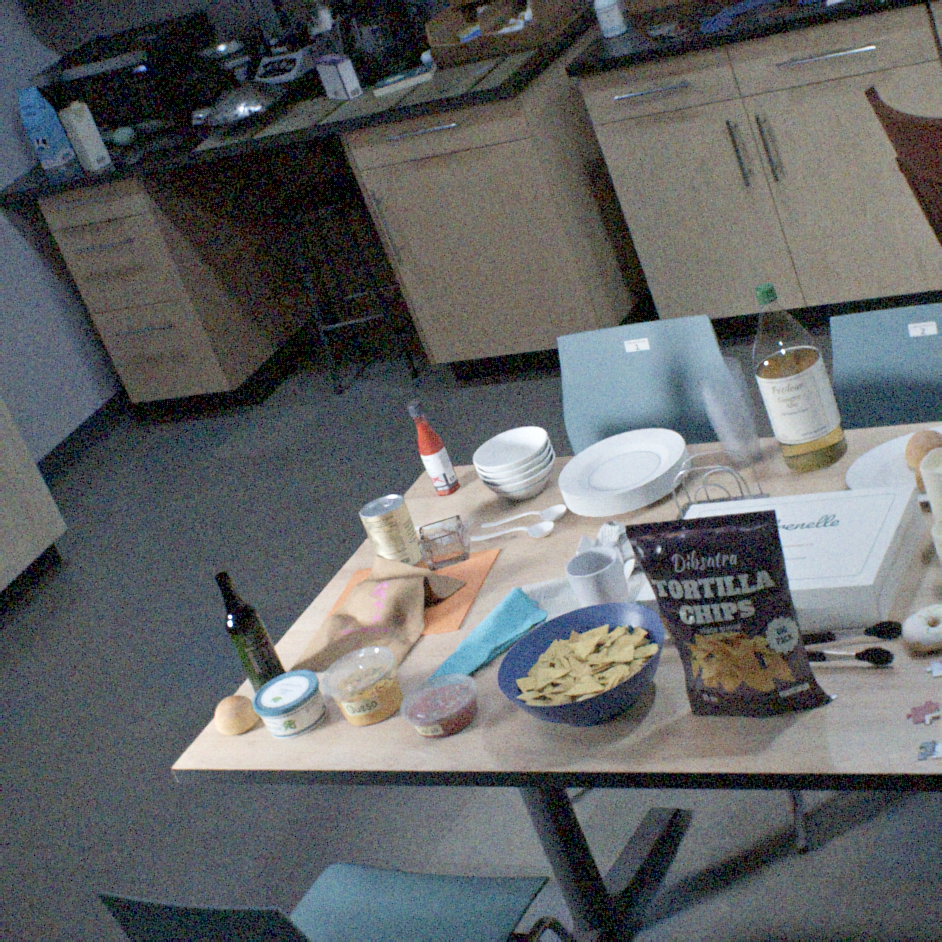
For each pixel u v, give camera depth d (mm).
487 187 5631
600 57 5321
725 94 5218
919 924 3334
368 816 4212
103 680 5218
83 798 4709
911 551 2914
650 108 5338
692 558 2611
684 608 2646
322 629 3345
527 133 5478
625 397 3964
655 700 2828
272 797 4415
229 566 5564
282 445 6212
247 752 3105
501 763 2826
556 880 3539
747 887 3576
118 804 4626
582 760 2761
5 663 5526
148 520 6064
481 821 4050
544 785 2784
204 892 4179
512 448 3591
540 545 3366
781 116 5180
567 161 5643
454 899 3079
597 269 5740
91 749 4908
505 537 3438
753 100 5191
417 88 5728
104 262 6443
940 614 2710
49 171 6513
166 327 6418
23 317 6558
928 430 3132
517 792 4095
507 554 3380
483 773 2826
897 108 5026
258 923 2632
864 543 2856
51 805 4733
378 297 6229
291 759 3040
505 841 3960
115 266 6431
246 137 5944
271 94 5965
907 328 3539
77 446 6717
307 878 4090
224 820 4401
